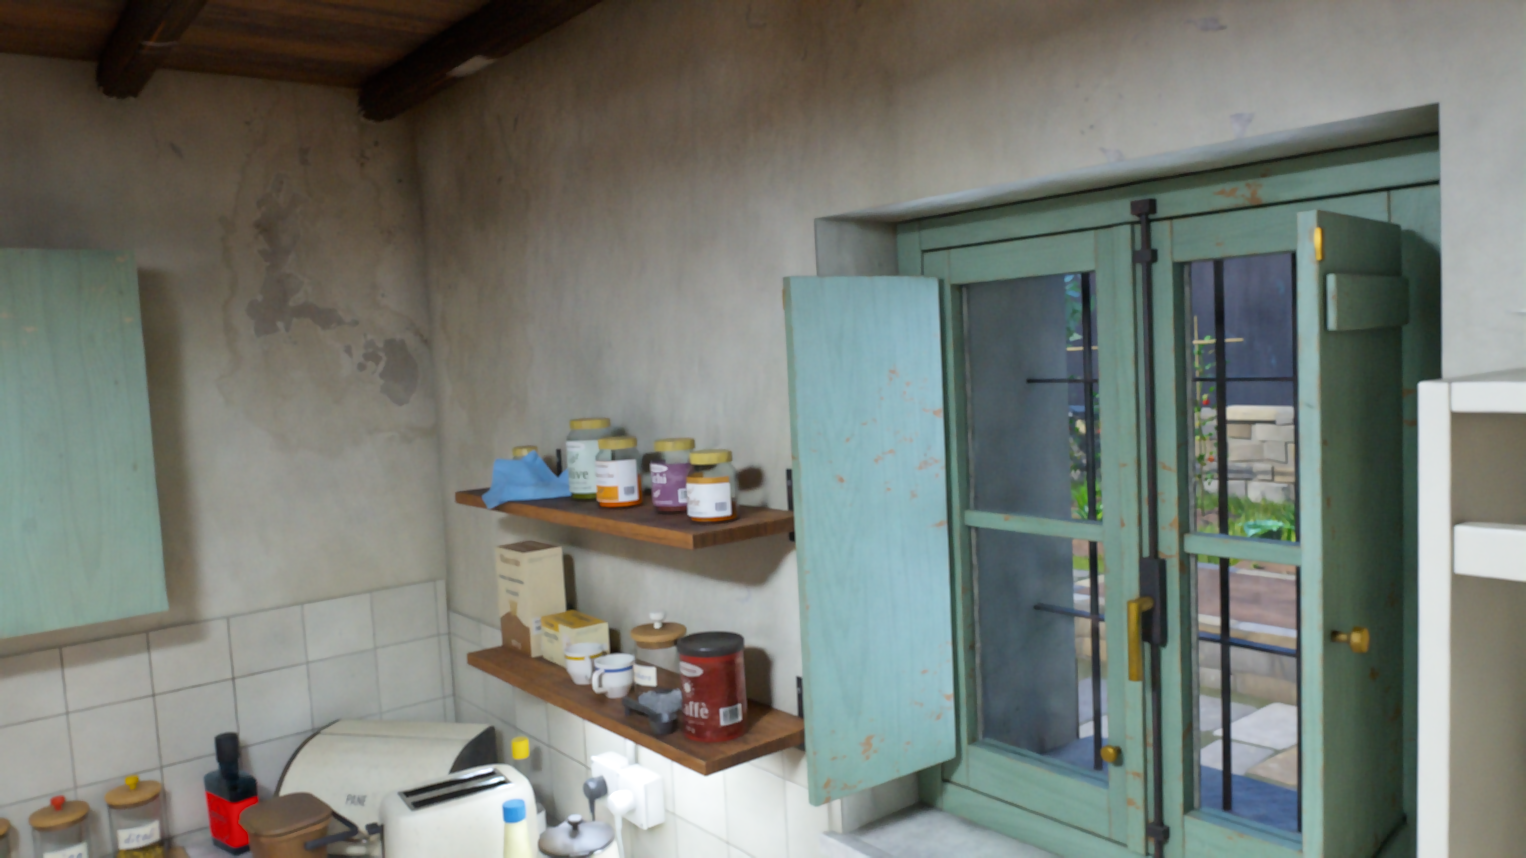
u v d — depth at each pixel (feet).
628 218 5.856
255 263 7.372
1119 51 3.483
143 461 6.111
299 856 6.182
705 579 5.579
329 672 7.727
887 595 4.633
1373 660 3.121
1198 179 3.831
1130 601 4.016
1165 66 3.364
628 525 4.874
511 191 6.913
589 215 6.179
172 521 7.094
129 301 6.045
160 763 7.049
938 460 4.780
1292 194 3.578
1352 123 3.031
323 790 6.990
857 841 4.819
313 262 7.613
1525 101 2.630
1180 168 3.747
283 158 7.468
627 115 5.772
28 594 5.776
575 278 6.367
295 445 7.574
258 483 7.427
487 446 7.522
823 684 4.447
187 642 7.136
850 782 4.548
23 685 6.558
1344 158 3.439
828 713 4.467
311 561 7.662
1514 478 2.354
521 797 6.280
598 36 5.933
